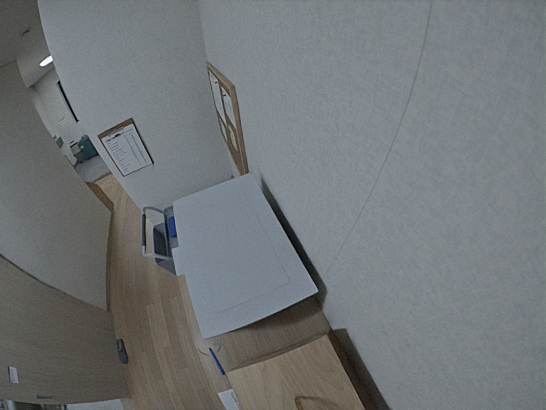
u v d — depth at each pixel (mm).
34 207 798
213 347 695
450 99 57
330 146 171
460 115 56
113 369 963
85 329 931
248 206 404
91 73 484
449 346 83
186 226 379
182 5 477
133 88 661
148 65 621
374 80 95
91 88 532
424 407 101
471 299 69
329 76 130
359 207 163
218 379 603
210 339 717
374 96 101
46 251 851
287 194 346
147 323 1420
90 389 574
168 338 1357
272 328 369
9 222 485
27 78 828
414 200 103
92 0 231
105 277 1610
